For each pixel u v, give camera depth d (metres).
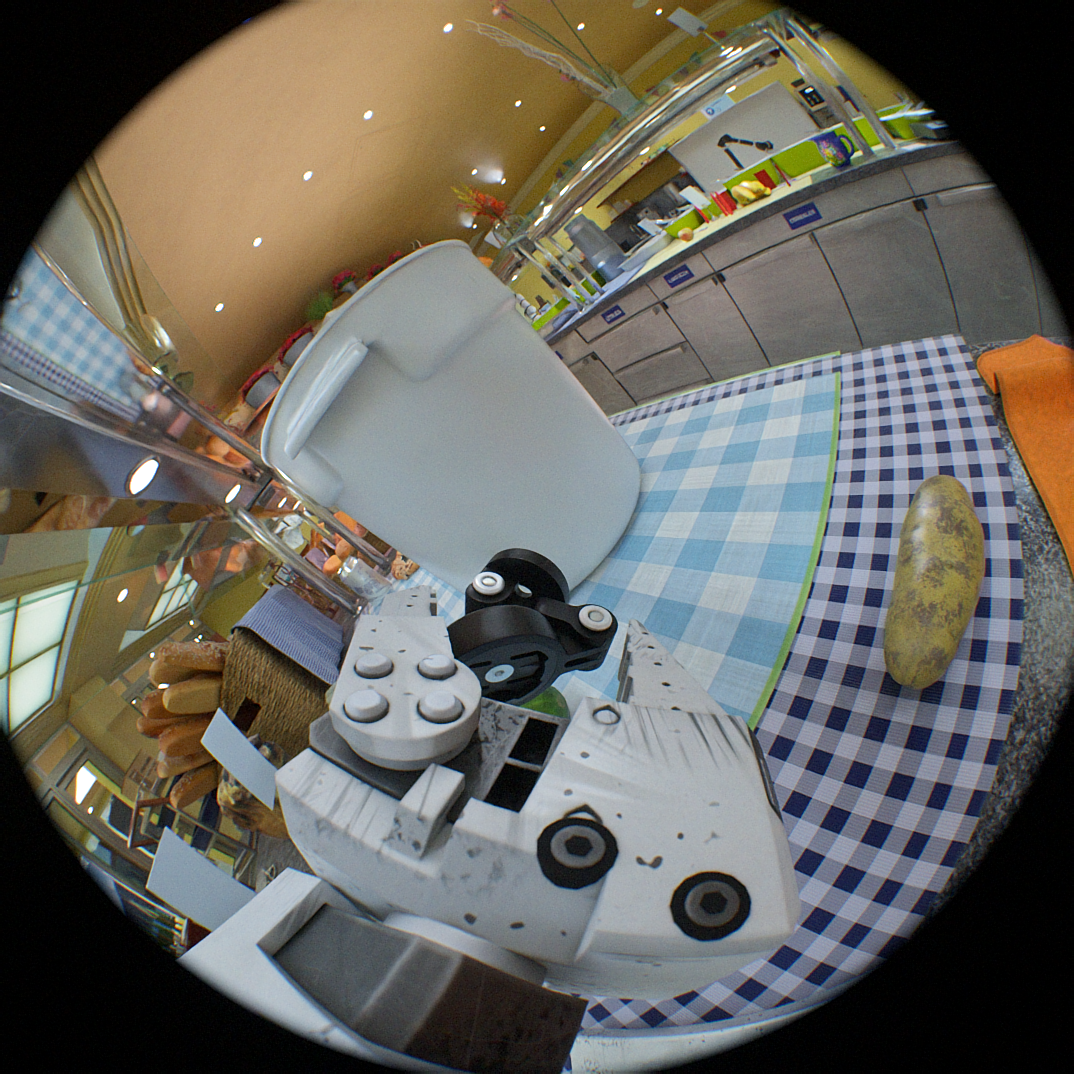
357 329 0.176
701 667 0.169
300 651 0.574
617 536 0.285
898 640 0.080
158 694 0.318
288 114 0.700
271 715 0.472
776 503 0.198
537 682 0.100
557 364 0.272
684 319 1.287
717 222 0.980
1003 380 0.063
